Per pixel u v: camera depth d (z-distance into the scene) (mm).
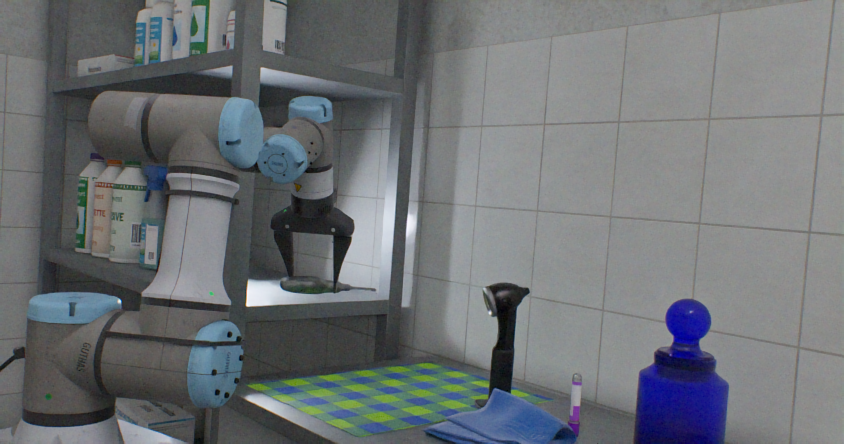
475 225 1464
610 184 1242
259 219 2061
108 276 1741
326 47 1844
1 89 2050
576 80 1297
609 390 1236
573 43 1303
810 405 1012
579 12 1296
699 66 1135
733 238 1091
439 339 1531
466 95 1489
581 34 1291
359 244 1732
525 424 1035
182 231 797
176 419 1798
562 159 1314
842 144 990
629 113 1219
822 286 1004
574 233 1293
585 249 1275
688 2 1150
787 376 1034
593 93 1271
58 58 2068
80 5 2160
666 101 1172
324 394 1184
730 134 1097
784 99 1044
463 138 1493
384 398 1185
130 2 2247
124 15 2239
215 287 805
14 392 2133
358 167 1741
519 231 1382
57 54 2066
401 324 1619
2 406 2117
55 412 794
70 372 790
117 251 1856
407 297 1606
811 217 1015
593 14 1275
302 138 1028
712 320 1111
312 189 1130
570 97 1305
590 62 1277
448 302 1514
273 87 1587
